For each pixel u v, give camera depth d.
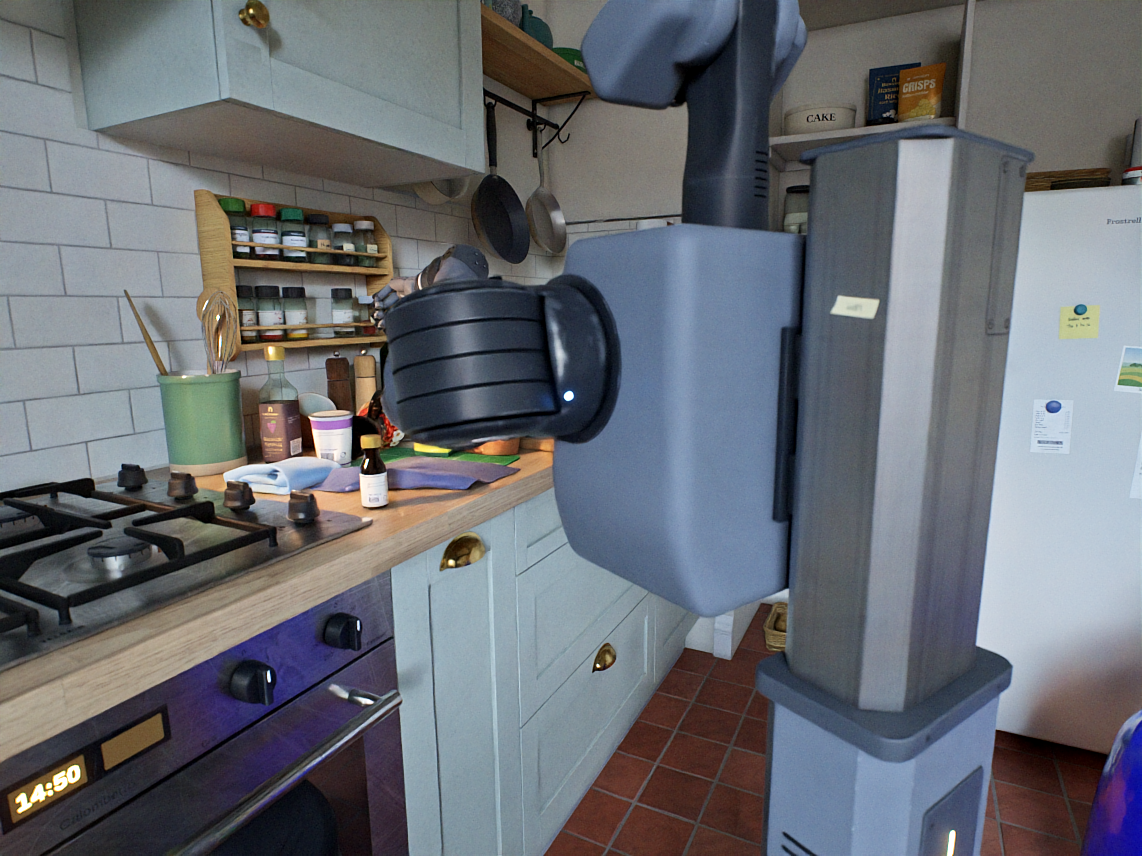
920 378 0.382
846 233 0.395
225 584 0.654
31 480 0.983
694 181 0.530
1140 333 1.509
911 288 0.375
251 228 1.279
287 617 0.665
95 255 1.038
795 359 0.462
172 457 1.085
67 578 0.653
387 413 0.751
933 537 0.409
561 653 1.329
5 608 0.546
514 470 1.098
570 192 2.260
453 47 1.285
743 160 0.512
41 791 0.509
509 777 1.167
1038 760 1.737
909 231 0.370
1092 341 1.552
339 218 1.459
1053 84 2.005
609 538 0.507
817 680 0.447
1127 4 1.898
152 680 0.546
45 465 0.998
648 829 1.527
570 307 0.454
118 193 1.061
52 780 0.515
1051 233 1.553
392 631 0.861
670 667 2.196
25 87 0.939
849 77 2.248
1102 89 1.955
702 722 1.919
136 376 1.108
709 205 0.522
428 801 0.961
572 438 0.511
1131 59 1.915
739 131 0.507
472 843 1.090
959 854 0.463
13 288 0.946
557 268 2.320
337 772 0.868
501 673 1.117
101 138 1.033
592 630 1.444
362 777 0.841
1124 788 1.136
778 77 0.573
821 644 0.441
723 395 0.436
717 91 0.517
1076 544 1.632
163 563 0.632
